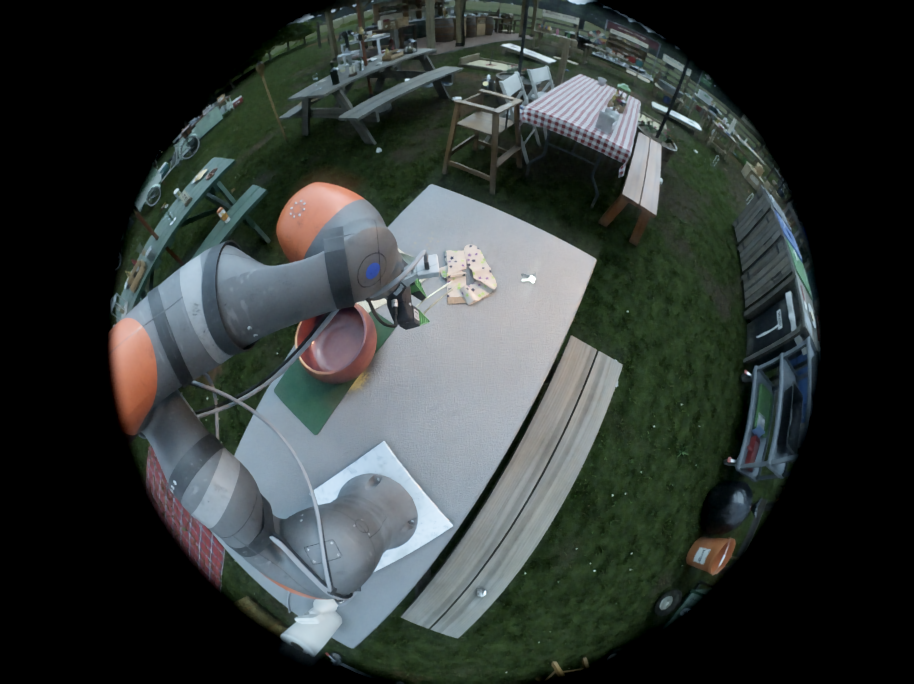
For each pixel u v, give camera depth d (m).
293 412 0.773
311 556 0.267
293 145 2.514
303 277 0.256
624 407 1.518
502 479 0.985
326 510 0.350
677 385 1.559
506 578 0.825
